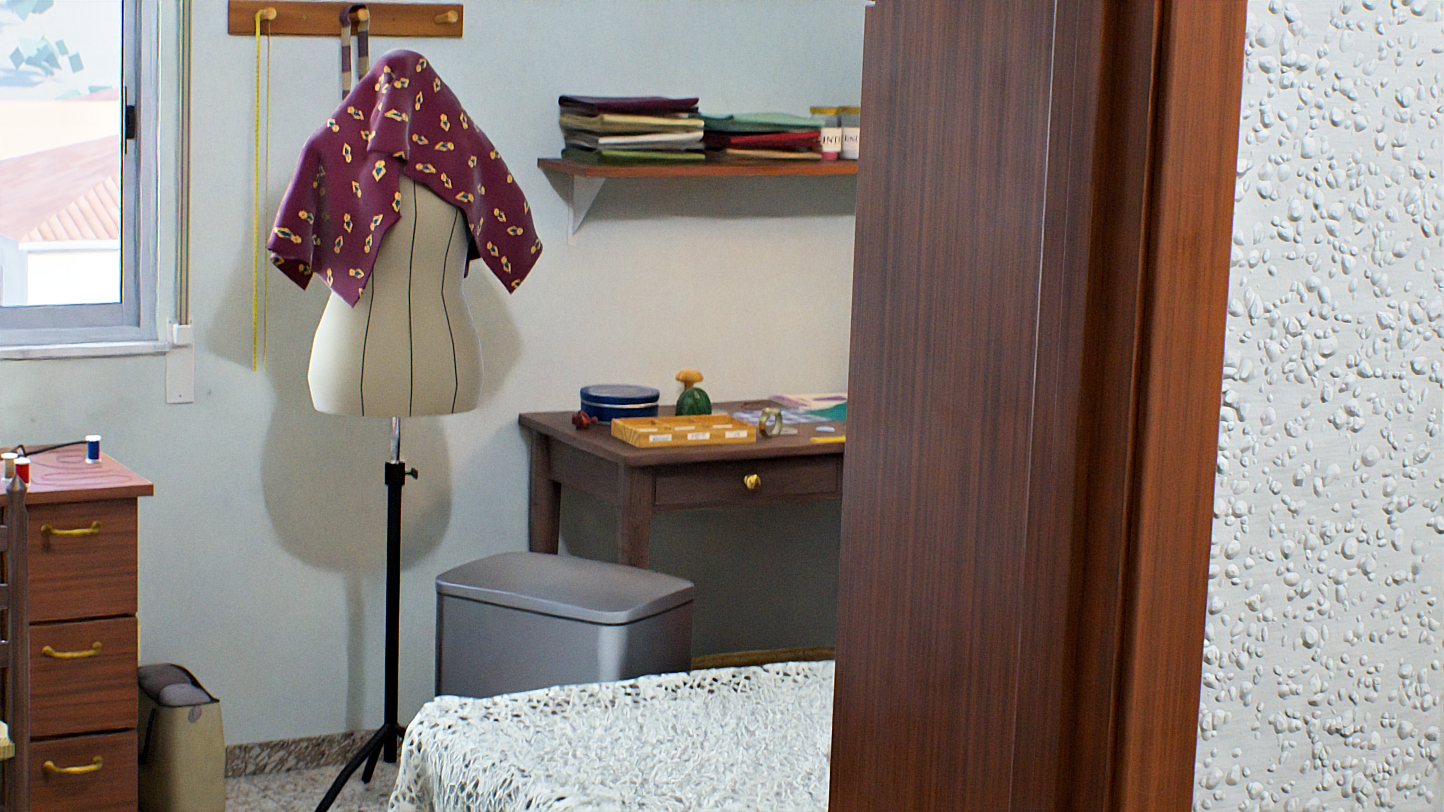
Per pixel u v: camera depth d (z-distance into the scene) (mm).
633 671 4933
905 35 2342
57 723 5221
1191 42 1692
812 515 6541
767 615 6526
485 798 4296
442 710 4593
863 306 2423
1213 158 1715
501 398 6091
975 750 2305
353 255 5357
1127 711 1758
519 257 5531
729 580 6458
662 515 6340
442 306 5456
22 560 4624
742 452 5787
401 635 6068
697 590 6420
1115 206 1732
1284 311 1780
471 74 5926
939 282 2317
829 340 6482
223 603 5851
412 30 5825
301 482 5892
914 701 2383
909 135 2345
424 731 4530
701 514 6391
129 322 5711
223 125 5675
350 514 5960
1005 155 2224
